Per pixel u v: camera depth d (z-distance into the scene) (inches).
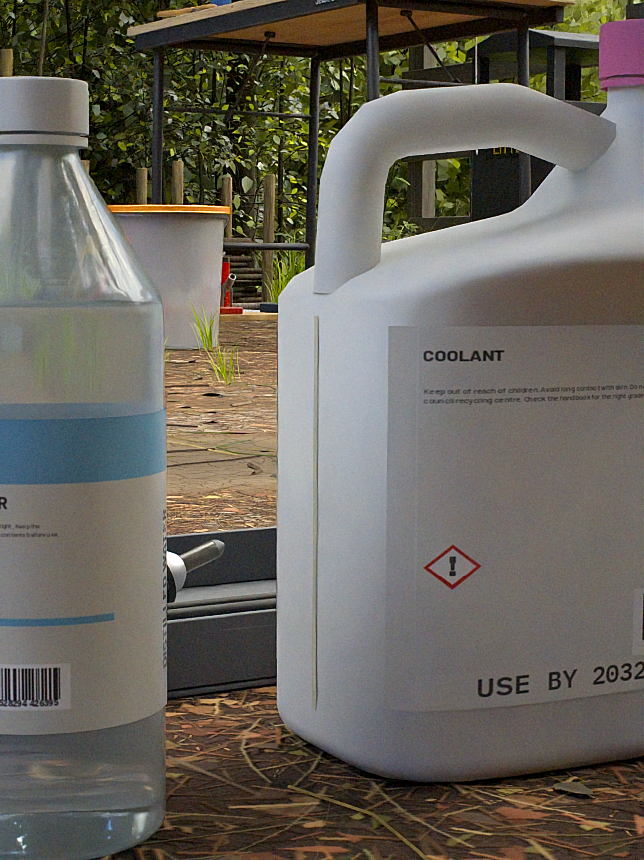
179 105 307.25
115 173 335.77
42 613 21.94
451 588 25.55
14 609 21.91
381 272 26.13
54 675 22.05
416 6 162.25
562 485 26.05
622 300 26.23
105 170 335.64
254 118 335.18
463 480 25.42
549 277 25.32
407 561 25.51
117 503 22.26
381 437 25.50
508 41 259.60
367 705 26.05
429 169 329.72
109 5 306.77
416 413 25.28
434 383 25.22
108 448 22.11
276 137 302.22
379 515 25.62
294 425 27.61
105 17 305.42
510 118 27.44
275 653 32.08
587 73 481.68
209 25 179.48
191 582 40.75
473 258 25.39
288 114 202.08
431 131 26.85
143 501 22.64
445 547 25.48
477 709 25.84
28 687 22.01
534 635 26.08
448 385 25.26
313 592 27.20
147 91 294.77
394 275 25.69
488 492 25.56
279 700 28.70
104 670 22.33
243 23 173.67
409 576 25.52
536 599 26.04
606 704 26.78
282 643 28.37
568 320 25.86
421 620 25.54
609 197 27.59
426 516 25.39
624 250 25.56
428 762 25.78
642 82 28.38
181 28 184.58
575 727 26.56
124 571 22.43
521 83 169.06
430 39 185.56
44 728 22.08
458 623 25.62
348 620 26.29
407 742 25.76
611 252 25.45
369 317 25.52
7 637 21.95
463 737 25.81
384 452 25.50
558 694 26.36
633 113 28.46
